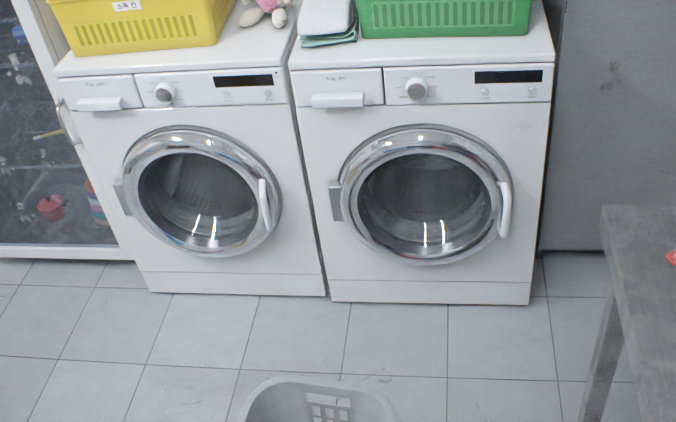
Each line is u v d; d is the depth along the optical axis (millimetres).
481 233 1733
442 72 1475
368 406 1524
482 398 1762
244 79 1571
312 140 1649
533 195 1681
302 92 1554
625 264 882
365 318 2012
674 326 798
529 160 1611
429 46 1494
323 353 1930
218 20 1634
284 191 1800
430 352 1893
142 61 1597
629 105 1689
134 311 2132
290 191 1797
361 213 1747
